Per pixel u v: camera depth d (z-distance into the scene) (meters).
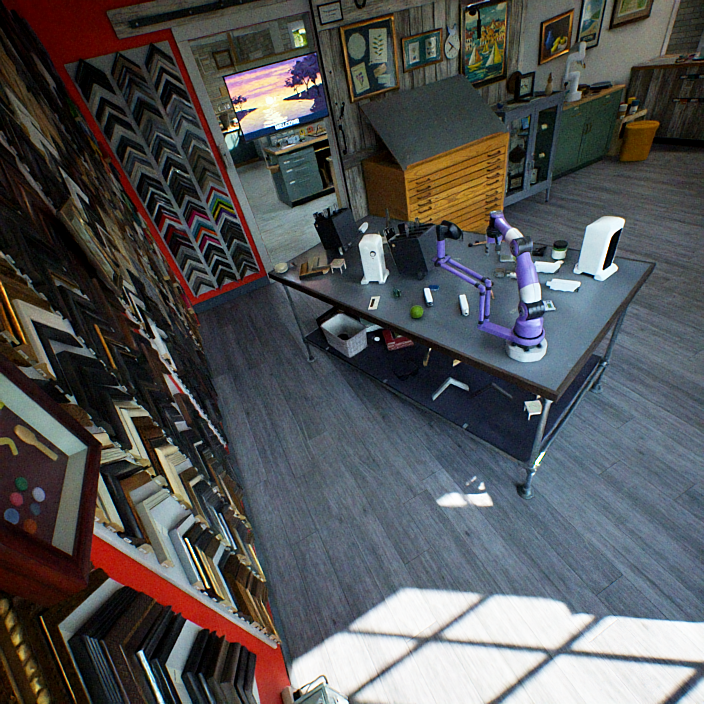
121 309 1.457
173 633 0.772
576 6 4.158
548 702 1.310
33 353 0.760
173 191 3.339
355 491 2.079
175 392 1.732
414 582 1.679
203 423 1.856
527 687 1.349
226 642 0.988
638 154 4.743
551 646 1.421
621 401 2.169
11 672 0.424
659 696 1.267
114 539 0.760
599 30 4.427
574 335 1.477
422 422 2.346
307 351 2.987
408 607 1.611
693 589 1.463
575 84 4.272
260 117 3.200
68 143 1.908
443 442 2.204
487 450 2.106
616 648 1.379
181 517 1.134
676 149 4.818
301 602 1.711
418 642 1.512
